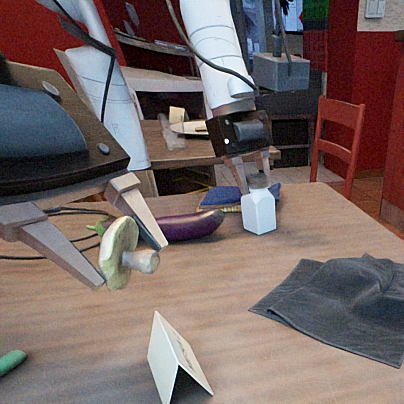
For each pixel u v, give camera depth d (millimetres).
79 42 2432
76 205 753
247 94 535
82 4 825
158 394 355
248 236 656
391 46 3055
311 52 3659
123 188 277
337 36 3165
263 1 4767
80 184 264
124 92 898
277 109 3494
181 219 604
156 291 502
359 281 481
